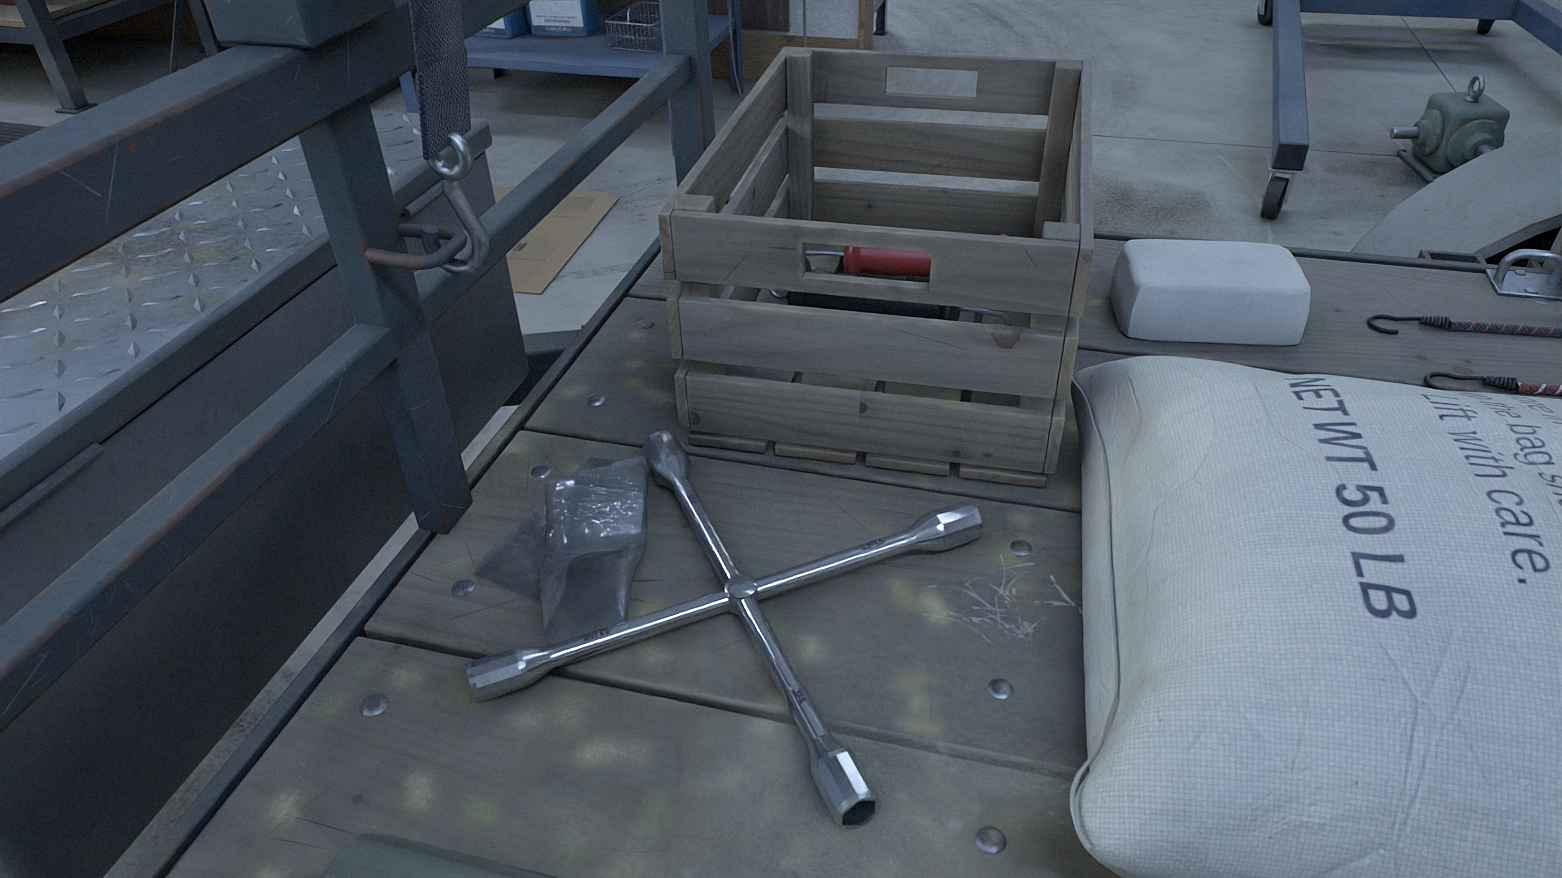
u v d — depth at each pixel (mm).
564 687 660
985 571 736
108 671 626
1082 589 697
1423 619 498
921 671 664
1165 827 478
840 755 583
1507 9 3048
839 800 564
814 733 603
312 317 756
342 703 654
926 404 782
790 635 691
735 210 908
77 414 578
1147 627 564
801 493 809
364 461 839
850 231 712
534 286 2110
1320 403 645
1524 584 505
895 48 3372
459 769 613
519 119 2910
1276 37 2843
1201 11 3636
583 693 656
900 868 557
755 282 753
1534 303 1019
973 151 1061
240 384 696
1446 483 558
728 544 763
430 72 561
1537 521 530
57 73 2949
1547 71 3040
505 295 1022
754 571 740
